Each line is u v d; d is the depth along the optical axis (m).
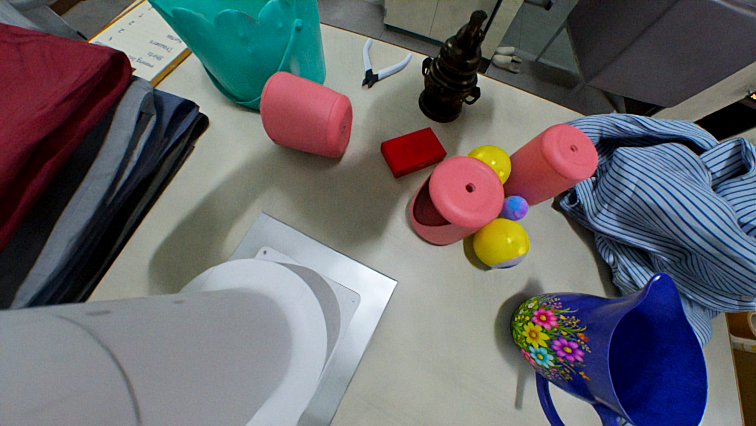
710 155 0.200
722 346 0.262
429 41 1.424
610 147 0.277
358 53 0.330
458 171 0.182
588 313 0.152
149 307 0.061
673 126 0.216
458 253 0.255
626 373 0.166
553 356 0.158
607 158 0.281
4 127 0.148
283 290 0.138
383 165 0.276
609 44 0.948
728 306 0.204
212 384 0.060
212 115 0.269
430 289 0.239
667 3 0.732
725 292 0.203
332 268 0.218
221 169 0.250
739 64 0.850
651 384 0.145
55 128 0.149
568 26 1.231
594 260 0.275
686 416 0.122
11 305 0.146
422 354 0.219
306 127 0.203
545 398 0.185
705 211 0.177
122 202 0.205
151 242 0.217
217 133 0.262
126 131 0.186
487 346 0.228
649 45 0.847
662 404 0.133
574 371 0.144
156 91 0.221
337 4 1.450
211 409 0.057
